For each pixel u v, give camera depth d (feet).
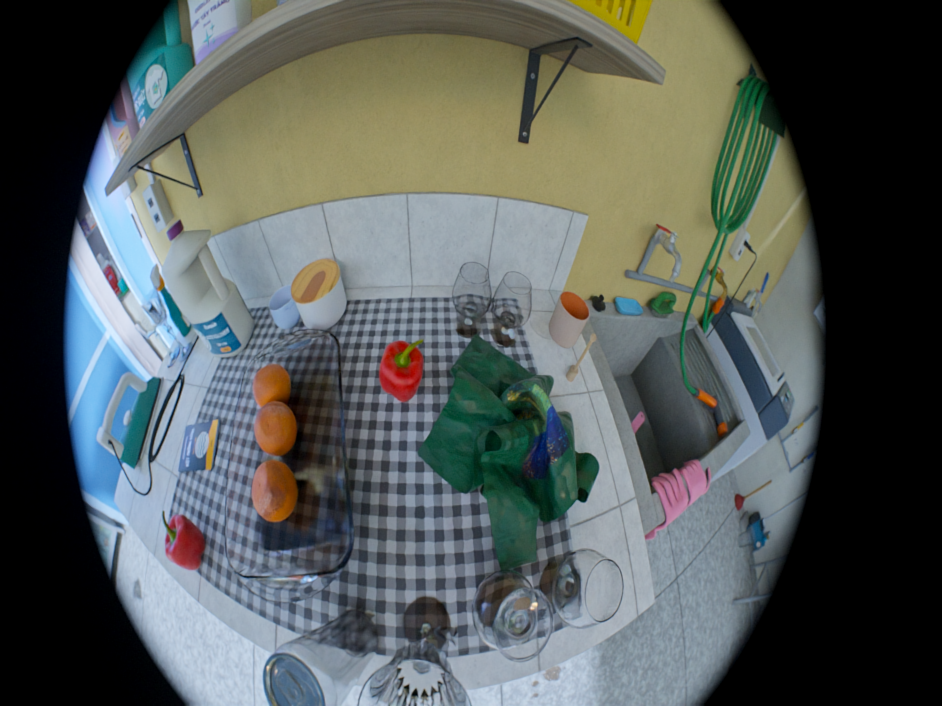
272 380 1.025
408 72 0.910
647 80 0.453
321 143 1.100
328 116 1.002
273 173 1.141
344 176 1.269
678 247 1.543
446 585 0.783
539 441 1.109
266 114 0.876
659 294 1.872
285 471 0.823
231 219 1.255
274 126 0.944
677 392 1.826
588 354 1.538
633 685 1.092
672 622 1.464
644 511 0.928
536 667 0.541
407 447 1.143
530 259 1.725
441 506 0.986
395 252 1.649
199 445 0.905
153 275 0.945
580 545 0.847
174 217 1.021
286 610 0.604
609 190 1.321
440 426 1.187
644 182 1.216
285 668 0.229
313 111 0.959
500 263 1.750
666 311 1.883
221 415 1.089
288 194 1.267
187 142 0.722
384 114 1.055
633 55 0.374
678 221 1.360
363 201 1.369
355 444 1.129
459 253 1.684
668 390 1.978
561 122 1.068
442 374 1.404
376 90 0.956
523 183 1.363
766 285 1.583
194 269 0.933
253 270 1.571
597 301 1.918
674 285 1.783
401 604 0.724
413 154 1.233
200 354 1.349
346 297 1.773
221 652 1.072
